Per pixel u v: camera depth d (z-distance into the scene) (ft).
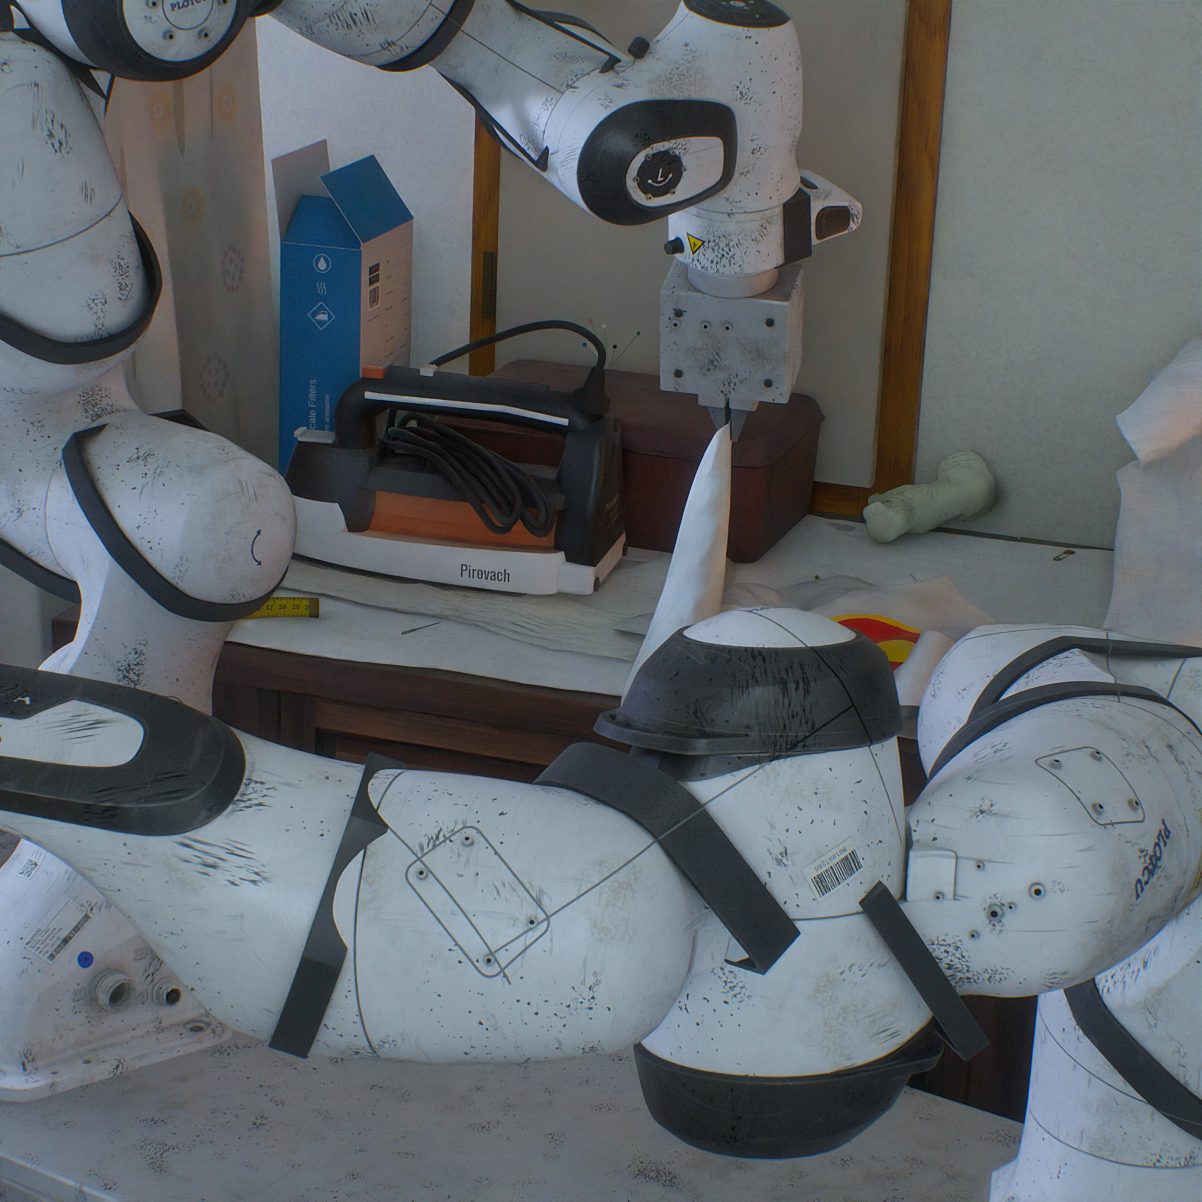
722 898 3.394
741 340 6.271
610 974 3.272
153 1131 5.368
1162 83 7.763
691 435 7.517
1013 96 7.909
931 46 7.885
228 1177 5.217
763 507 7.534
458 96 8.459
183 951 3.365
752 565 7.564
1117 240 7.931
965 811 3.581
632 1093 5.579
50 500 5.418
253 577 5.320
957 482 7.841
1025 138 7.933
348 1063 5.654
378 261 7.799
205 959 3.358
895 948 3.517
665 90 5.813
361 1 5.277
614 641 6.890
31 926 5.563
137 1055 5.597
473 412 7.245
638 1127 5.450
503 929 3.270
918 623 7.019
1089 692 3.990
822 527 7.918
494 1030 3.314
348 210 7.687
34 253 5.077
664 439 7.536
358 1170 5.258
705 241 6.099
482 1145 5.363
